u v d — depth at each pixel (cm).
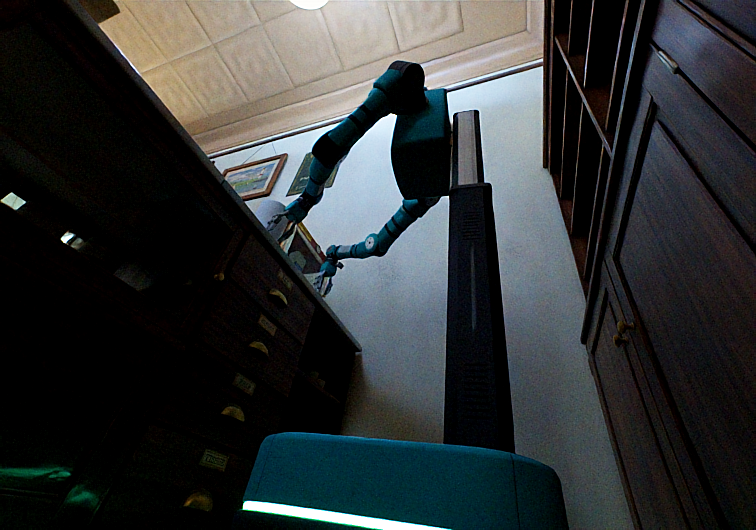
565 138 160.7
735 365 45.0
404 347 165.5
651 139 60.3
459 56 323.2
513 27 303.7
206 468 82.7
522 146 233.2
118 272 116.4
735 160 40.2
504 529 34.9
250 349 100.5
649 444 79.4
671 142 54.3
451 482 37.8
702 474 58.2
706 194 46.7
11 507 52.6
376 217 236.2
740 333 43.2
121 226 115.4
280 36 332.0
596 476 112.4
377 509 37.8
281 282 117.8
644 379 76.4
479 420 53.9
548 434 123.8
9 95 82.2
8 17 58.9
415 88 105.7
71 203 109.4
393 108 106.2
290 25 323.8
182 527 76.0
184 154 86.4
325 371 166.7
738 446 46.9
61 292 60.1
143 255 118.3
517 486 37.5
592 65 112.1
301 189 293.9
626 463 100.1
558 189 192.0
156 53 359.8
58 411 58.8
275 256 117.5
